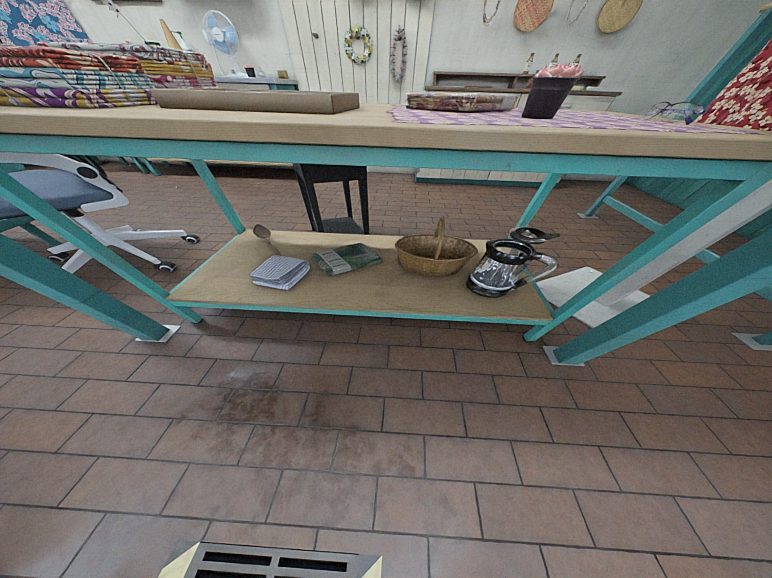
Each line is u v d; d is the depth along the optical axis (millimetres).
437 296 853
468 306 818
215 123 334
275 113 424
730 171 365
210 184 978
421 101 558
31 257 567
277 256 916
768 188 629
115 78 437
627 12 1662
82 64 395
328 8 1743
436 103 541
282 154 381
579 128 355
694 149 328
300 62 1999
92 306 691
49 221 534
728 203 408
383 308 801
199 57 610
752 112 1013
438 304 822
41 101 407
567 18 1699
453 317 809
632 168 369
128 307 786
